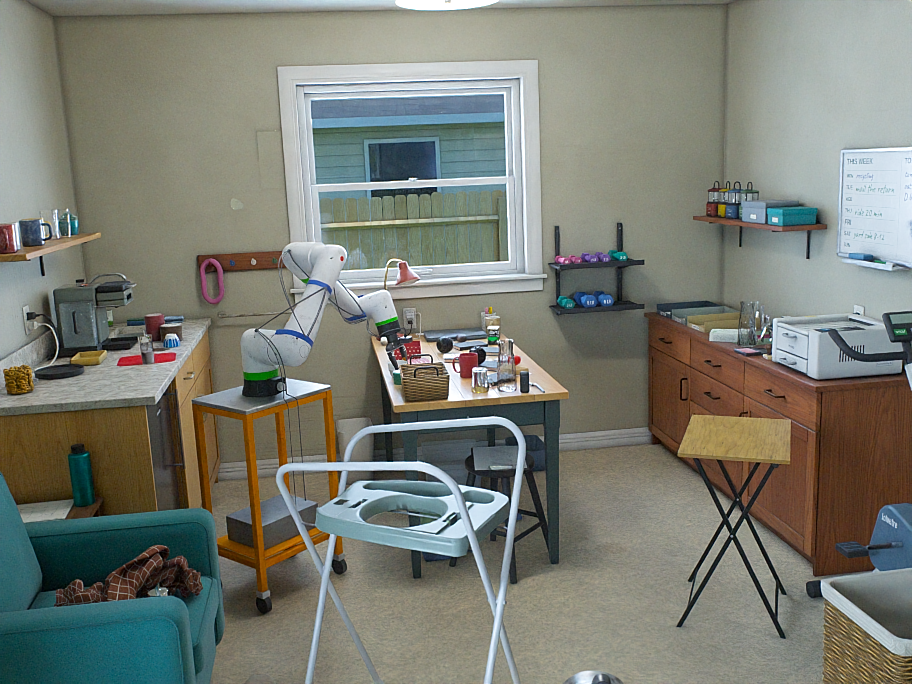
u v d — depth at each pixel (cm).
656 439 531.5
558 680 294.9
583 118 494.3
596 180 501.8
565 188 500.1
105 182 464.3
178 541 285.5
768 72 454.7
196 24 456.5
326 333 495.8
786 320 377.4
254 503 338.3
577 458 513.1
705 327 452.9
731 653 306.5
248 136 470.3
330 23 465.8
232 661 314.7
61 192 439.6
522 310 509.7
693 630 322.3
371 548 403.4
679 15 491.4
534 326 512.5
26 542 267.7
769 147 459.0
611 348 521.8
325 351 497.6
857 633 222.4
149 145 464.0
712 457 303.4
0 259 306.0
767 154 461.5
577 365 520.7
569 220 503.9
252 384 350.4
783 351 374.1
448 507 247.1
